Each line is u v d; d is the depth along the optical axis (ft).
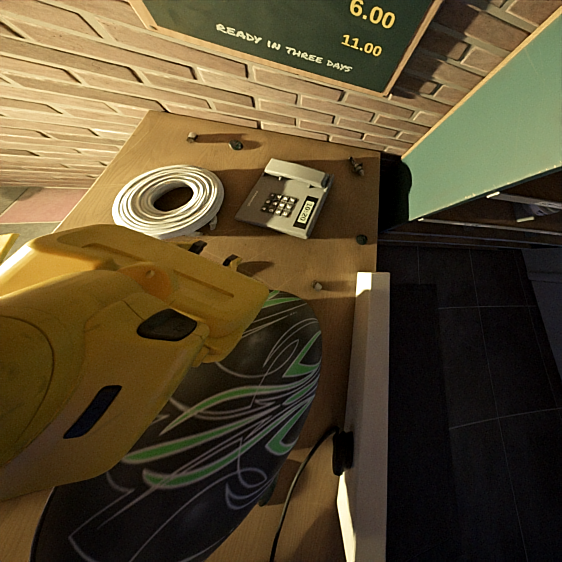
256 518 1.618
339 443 1.626
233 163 2.294
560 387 5.866
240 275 0.976
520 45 1.560
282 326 1.377
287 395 1.262
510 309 6.175
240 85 1.952
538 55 1.416
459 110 2.062
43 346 0.524
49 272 0.745
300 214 2.130
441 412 4.712
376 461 1.560
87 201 1.868
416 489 4.228
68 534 1.021
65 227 1.788
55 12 1.511
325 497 1.733
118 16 1.487
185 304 0.770
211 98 2.120
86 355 0.564
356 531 1.453
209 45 1.545
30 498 1.455
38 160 3.229
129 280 0.670
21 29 1.620
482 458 4.740
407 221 2.613
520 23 1.466
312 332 1.499
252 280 0.981
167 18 1.399
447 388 4.911
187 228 1.857
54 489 1.107
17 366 0.501
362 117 2.351
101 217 1.854
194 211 1.884
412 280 5.489
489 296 6.093
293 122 2.442
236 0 1.286
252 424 1.153
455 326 5.447
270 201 2.150
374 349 1.754
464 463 4.605
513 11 1.392
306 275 2.129
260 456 1.168
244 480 1.134
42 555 1.050
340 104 2.171
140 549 1.013
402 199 2.842
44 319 0.544
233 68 1.793
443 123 2.275
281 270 2.077
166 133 2.208
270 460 1.203
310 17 1.349
